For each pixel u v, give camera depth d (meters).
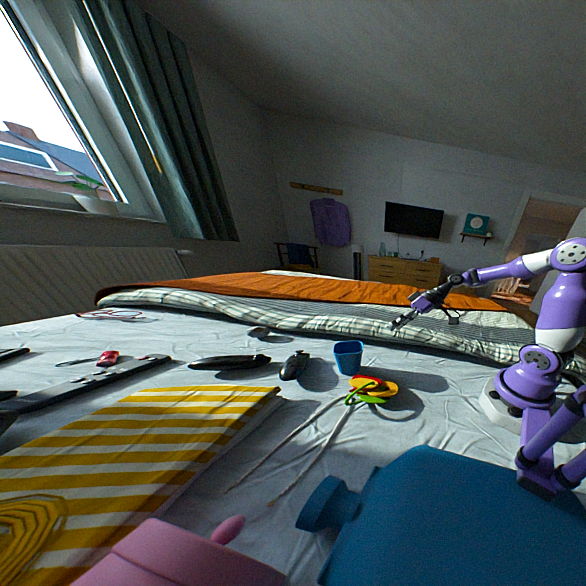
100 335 0.473
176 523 0.196
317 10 0.981
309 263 2.429
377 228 2.441
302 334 0.603
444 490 0.220
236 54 1.294
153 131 1.091
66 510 0.174
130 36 0.939
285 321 0.584
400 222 2.282
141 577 0.114
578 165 2.082
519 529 0.196
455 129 1.760
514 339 0.634
